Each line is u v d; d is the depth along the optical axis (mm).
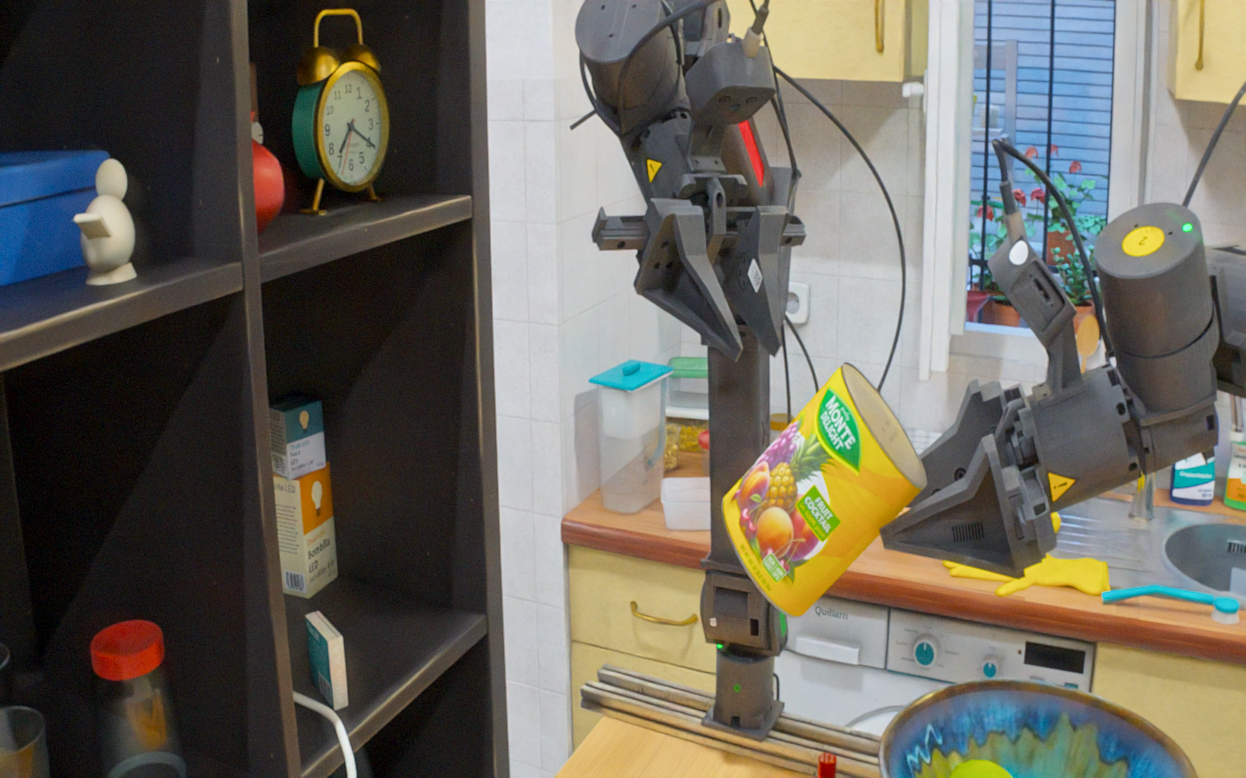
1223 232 2105
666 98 776
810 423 648
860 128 2400
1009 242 615
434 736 1288
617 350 2353
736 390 1041
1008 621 1823
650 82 756
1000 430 637
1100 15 4267
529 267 2103
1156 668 1751
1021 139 4503
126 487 948
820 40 2059
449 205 1094
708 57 711
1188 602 1771
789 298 2524
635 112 772
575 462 2211
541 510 2191
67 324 687
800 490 642
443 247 1156
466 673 1248
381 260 1194
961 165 2276
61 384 966
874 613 2005
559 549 2190
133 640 892
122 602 982
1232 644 1662
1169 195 2141
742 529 661
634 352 2434
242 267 837
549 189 2054
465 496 1202
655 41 740
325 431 1273
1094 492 617
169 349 890
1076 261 2462
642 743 1175
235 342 855
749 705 1137
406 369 1206
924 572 1925
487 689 1239
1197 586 1816
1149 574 1869
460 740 1271
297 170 1223
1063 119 4412
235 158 821
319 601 1246
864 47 2026
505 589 2265
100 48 868
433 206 1070
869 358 2487
